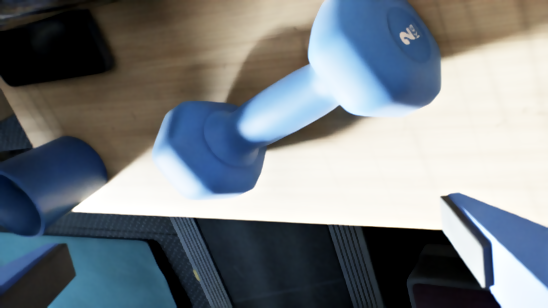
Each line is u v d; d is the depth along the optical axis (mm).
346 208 411
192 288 2121
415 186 376
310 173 408
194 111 365
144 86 431
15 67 467
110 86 446
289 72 370
